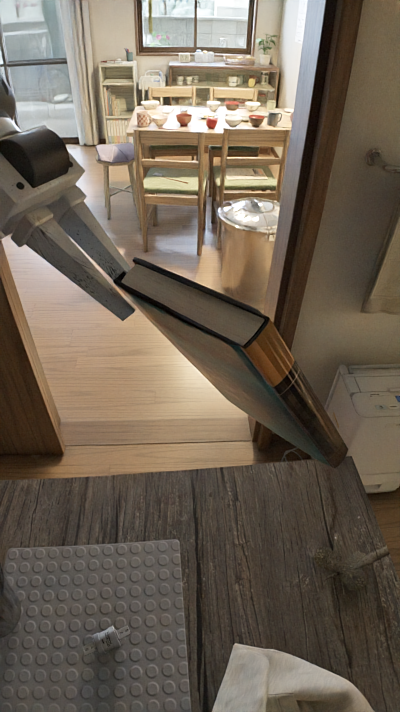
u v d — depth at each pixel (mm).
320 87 817
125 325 2199
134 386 1873
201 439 1665
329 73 777
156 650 525
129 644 529
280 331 1242
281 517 680
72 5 3594
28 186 303
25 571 595
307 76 848
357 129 885
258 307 2354
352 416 1206
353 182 969
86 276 338
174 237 2959
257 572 612
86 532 650
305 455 1625
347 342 1325
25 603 560
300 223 1018
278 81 4148
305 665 506
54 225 327
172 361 2002
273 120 2725
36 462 1563
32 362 1264
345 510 690
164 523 667
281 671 502
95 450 1614
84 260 336
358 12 692
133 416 1746
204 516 678
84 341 2094
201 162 2353
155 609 566
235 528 664
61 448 1557
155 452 1616
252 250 2163
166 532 656
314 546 643
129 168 2965
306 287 1170
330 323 1267
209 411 1777
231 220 2118
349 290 1185
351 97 839
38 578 589
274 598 583
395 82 819
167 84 4274
